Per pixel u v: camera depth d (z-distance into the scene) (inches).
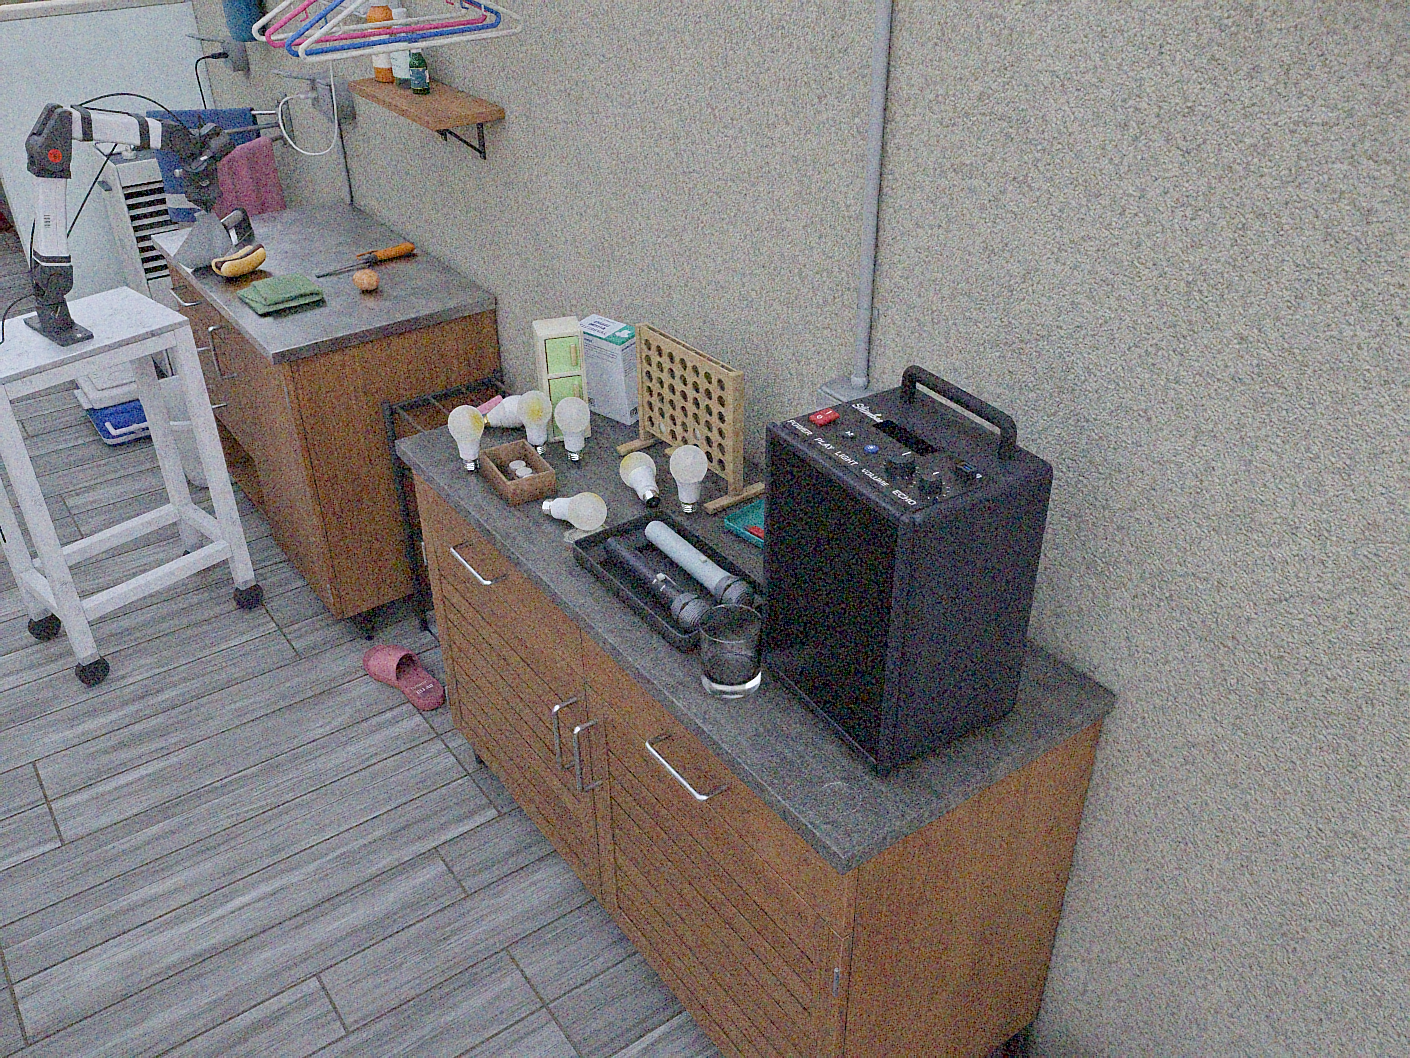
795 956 62.27
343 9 107.15
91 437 154.48
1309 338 47.69
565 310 99.21
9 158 153.08
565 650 74.29
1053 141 54.56
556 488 80.23
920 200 62.47
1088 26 51.22
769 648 62.77
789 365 76.41
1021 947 70.35
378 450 109.54
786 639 60.89
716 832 64.91
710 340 82.92
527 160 96.15
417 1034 81.60
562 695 77.71
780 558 58.98
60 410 160.99
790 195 70.90
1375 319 45.33
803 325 73.90
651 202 83.36
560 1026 82.09
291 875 93.36
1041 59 53.67
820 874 56.89
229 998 84.12
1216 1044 64.82
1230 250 49.22
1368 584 49.03
